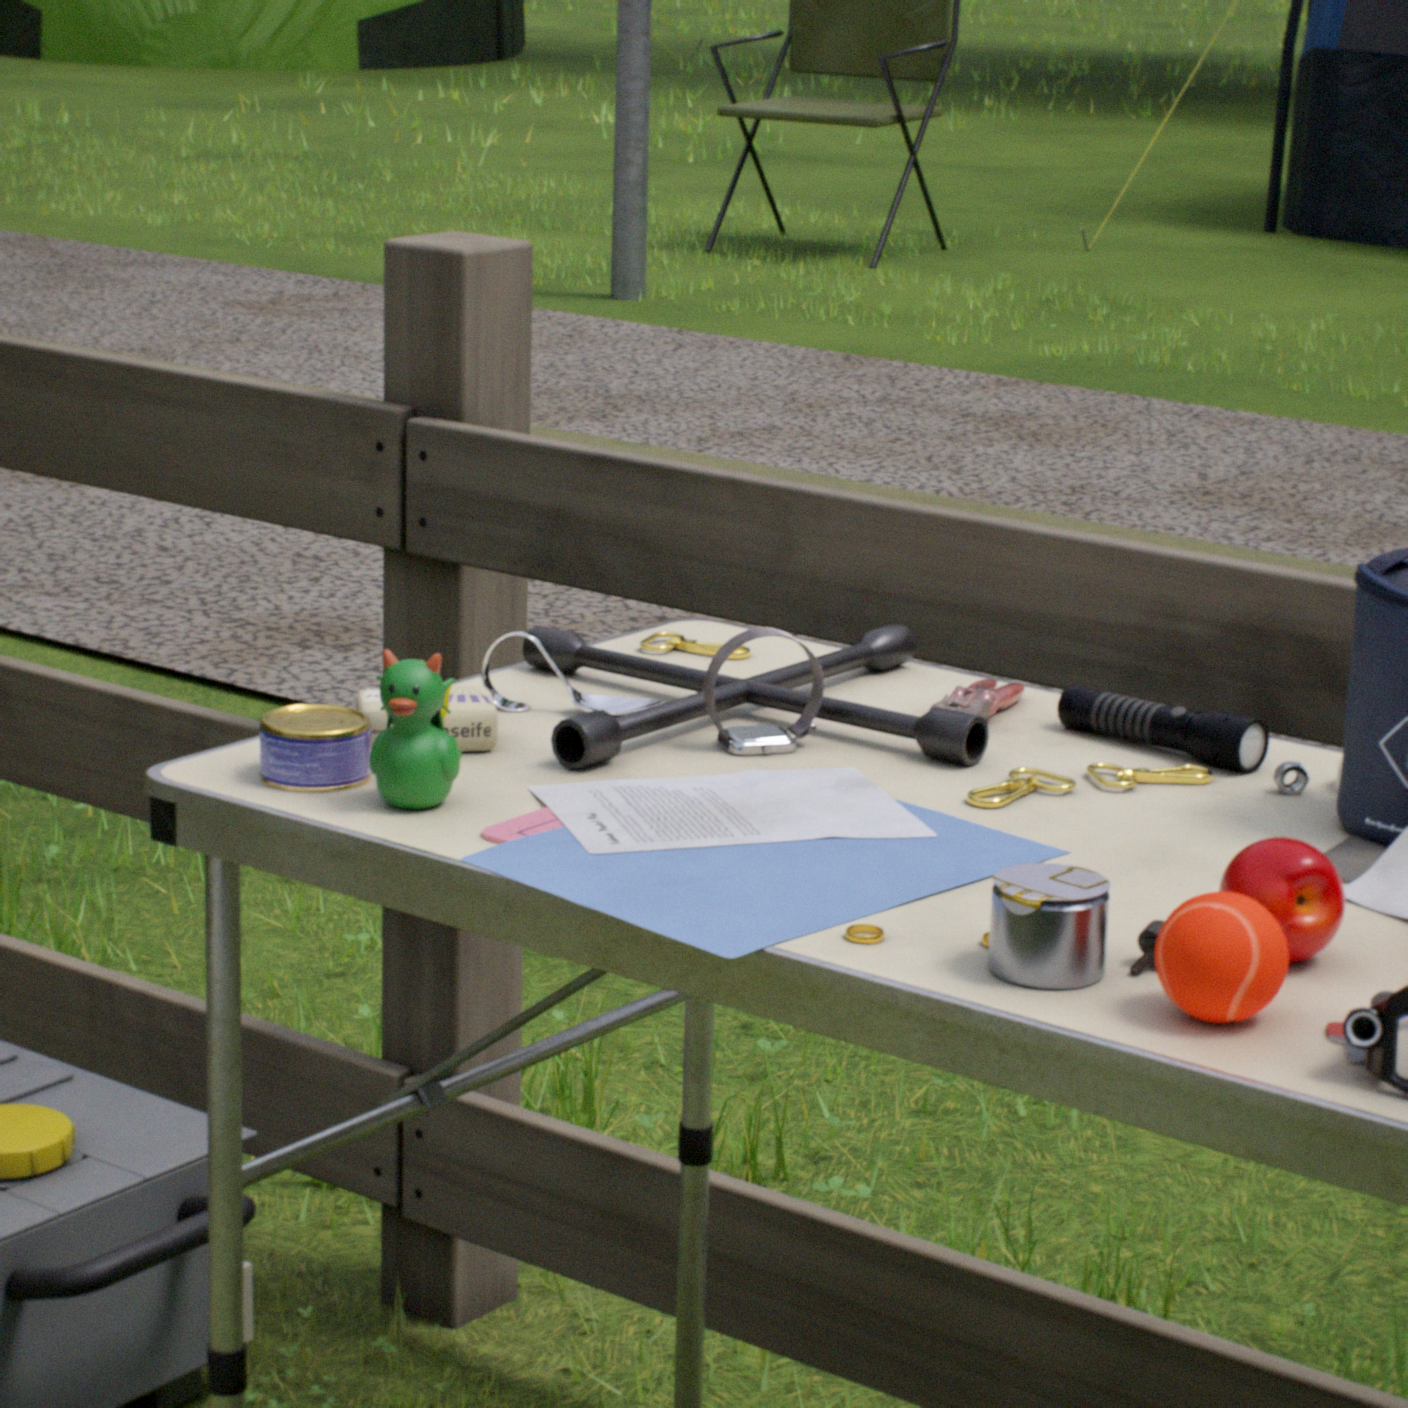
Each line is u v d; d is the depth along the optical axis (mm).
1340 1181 1567
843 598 2480
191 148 12168
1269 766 2106
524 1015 2153
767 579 2520
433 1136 2856
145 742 2985
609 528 2606
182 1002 3026
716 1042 3573
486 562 2692
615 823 1937
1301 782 2045
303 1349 2877
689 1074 2482
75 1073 2848
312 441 2786
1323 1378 2365
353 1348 2881
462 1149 2837
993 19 20846
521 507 2658
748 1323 2675
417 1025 2875
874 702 2230
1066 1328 2482
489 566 2691
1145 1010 1672
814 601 2497
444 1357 2869
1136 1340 2445
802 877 1854
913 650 2317
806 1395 2811
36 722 3072
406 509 2736
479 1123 2819
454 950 2831
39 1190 2610
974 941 1766
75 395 2955
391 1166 2895
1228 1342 2416
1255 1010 1642
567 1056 3166
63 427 2972
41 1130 2658
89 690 3018
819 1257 2617
